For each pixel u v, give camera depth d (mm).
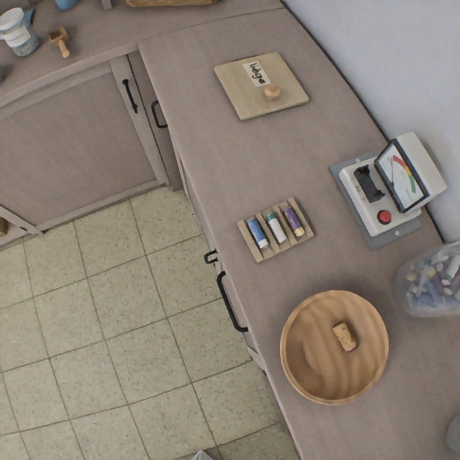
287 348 434
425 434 407
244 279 488
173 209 1463
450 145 439
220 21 668
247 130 569
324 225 515
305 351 450
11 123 735
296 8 687
